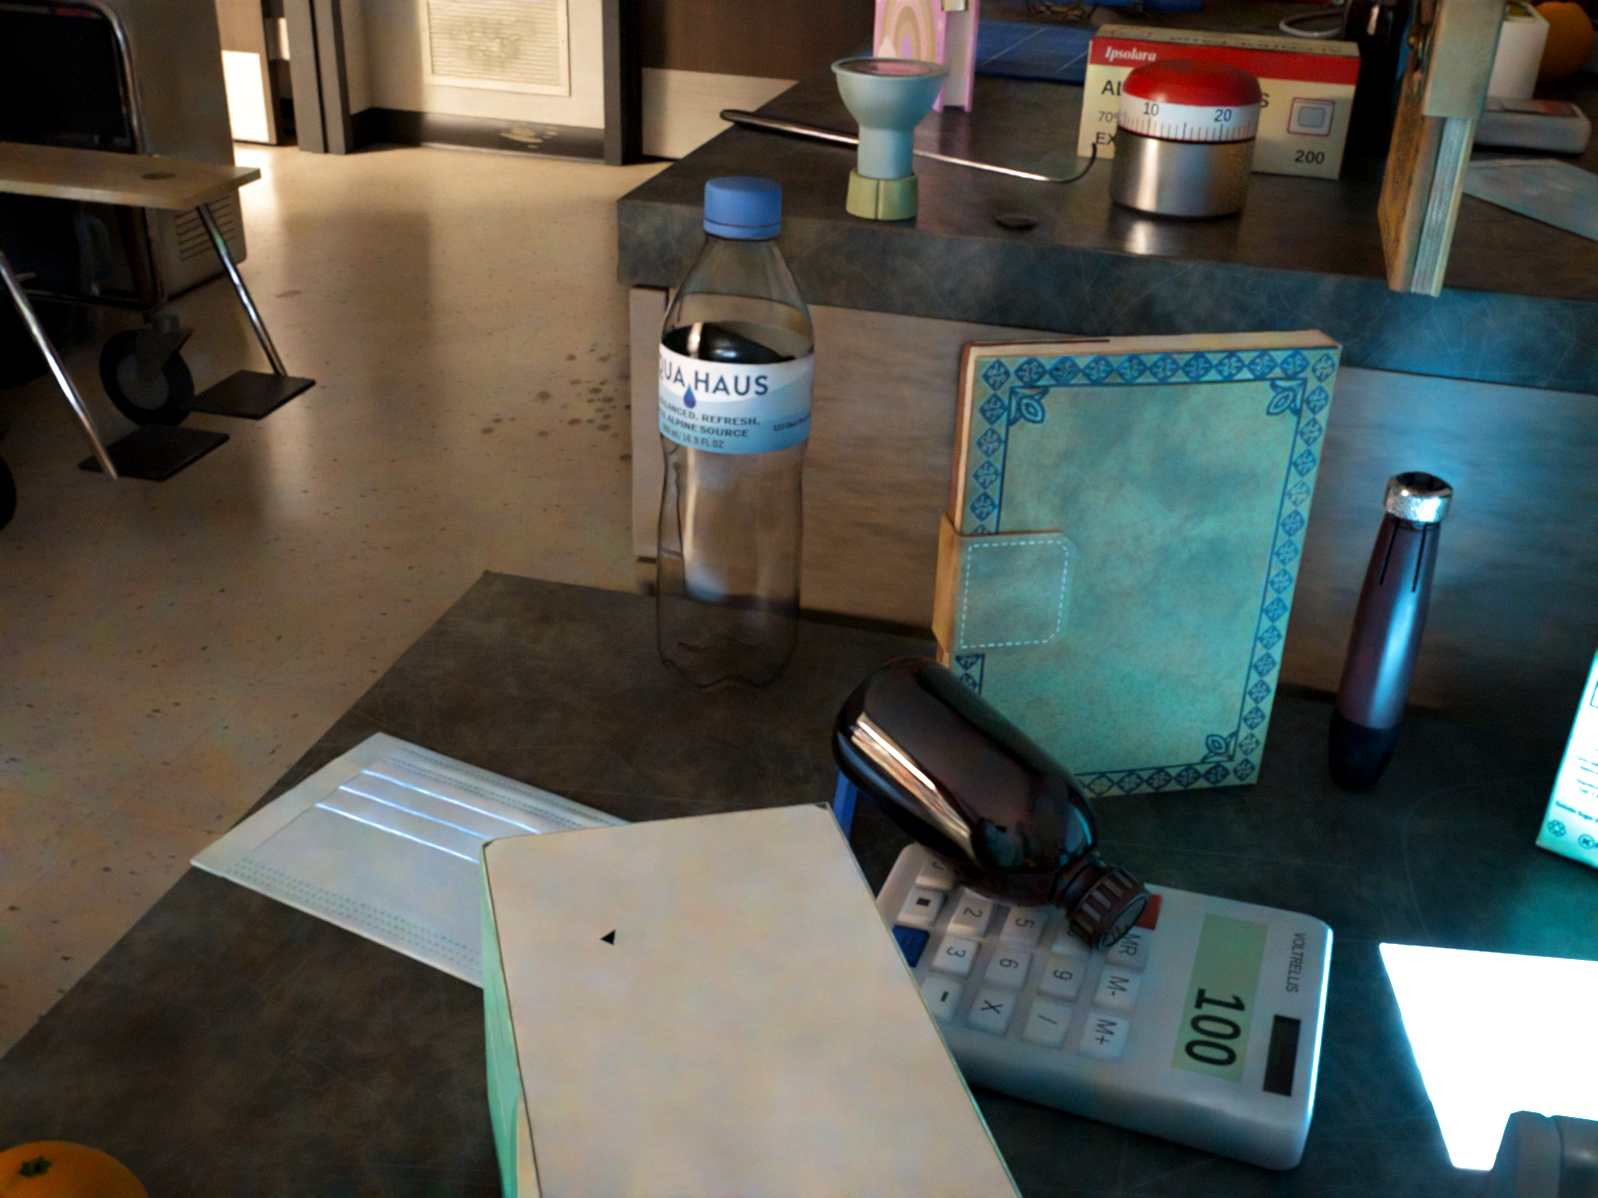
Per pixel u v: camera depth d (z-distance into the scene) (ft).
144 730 6.520
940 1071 1.189
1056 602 1.894
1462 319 2.159
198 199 7.484
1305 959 1.687
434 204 13.862
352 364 10.329
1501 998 1.736
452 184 14.491
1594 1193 1.320
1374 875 1.925
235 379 8.739
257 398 8.506
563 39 14.938
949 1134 1.134
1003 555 1.850
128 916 5.507
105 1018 1.640
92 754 6.357
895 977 1.277
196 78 11.127
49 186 7.520
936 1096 1.166
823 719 2.190
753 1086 1.164
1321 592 2.379
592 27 14.835
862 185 2.328
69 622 7.272
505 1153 1.348
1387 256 2.201
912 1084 1.175
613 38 14.783
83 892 5.611
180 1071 1.580
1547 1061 1.646
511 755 2.087
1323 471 2.298
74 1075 1.570
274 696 6.781
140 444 7.915
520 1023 1.207
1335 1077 1.627
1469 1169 1.527
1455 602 2.333
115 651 7.062
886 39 3.286
